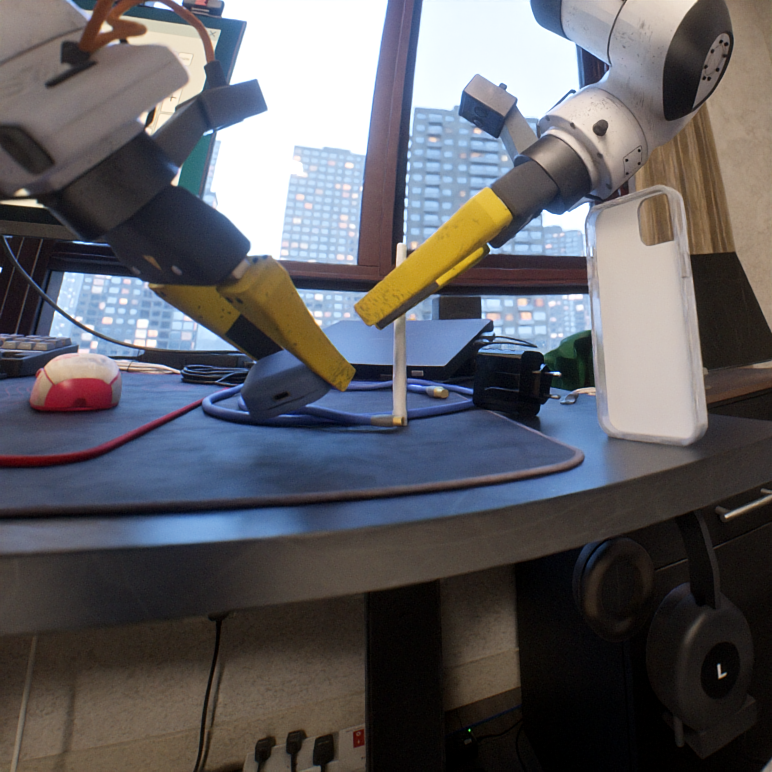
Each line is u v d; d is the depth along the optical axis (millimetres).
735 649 272
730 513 535
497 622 805
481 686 731
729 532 555
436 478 200
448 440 280
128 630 558
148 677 542
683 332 276
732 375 797
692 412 256
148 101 157
